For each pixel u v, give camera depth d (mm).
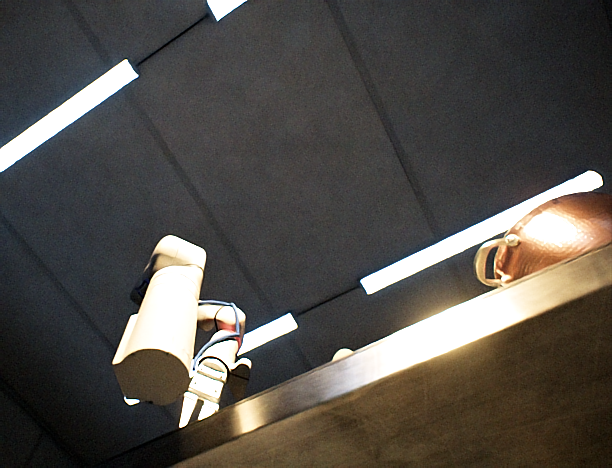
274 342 2445
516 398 359
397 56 1830
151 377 408
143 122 1991
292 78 1885
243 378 684
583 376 347
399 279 2249
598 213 457
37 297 2402
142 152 2048
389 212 2107
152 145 2032
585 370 344
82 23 1835
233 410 406
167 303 477
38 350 2550
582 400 356
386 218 2120
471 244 2062
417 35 1795
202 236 2206
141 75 1910
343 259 2219
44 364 2590
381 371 346
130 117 1985
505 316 324
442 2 1744
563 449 379
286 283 2291
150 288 536
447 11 1755
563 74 1827
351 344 2426
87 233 2230
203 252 668
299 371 2518
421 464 394
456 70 1841
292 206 2119
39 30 1857
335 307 2335
